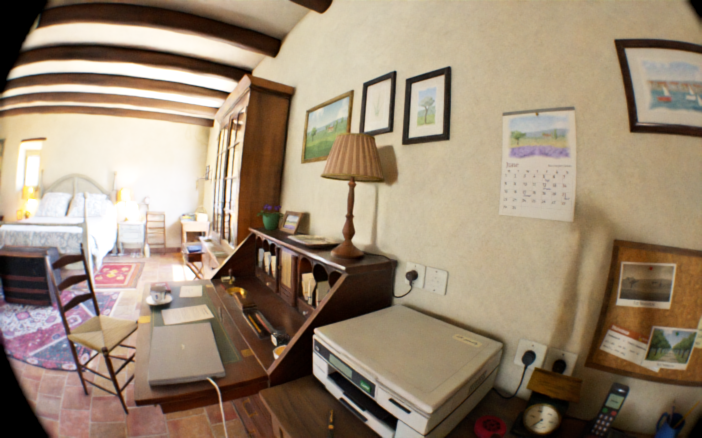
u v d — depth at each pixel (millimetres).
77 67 1590
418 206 924
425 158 901
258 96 1574
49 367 746
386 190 1041
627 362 394
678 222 342
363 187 1144
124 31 1386
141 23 1226
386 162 1043
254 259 1572
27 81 1052
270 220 1515
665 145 359
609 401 343
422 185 911
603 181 490
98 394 867
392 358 563
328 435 470
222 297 1164
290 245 1103
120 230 3550
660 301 355
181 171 4561
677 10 206
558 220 580
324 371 644
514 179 666
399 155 992
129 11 1097
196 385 540
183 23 1429
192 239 4840
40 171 2428
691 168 307
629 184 440
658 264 370
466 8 743
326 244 1093
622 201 455
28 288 1166
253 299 1203
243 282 1426
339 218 1272
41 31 614
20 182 2130
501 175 695
